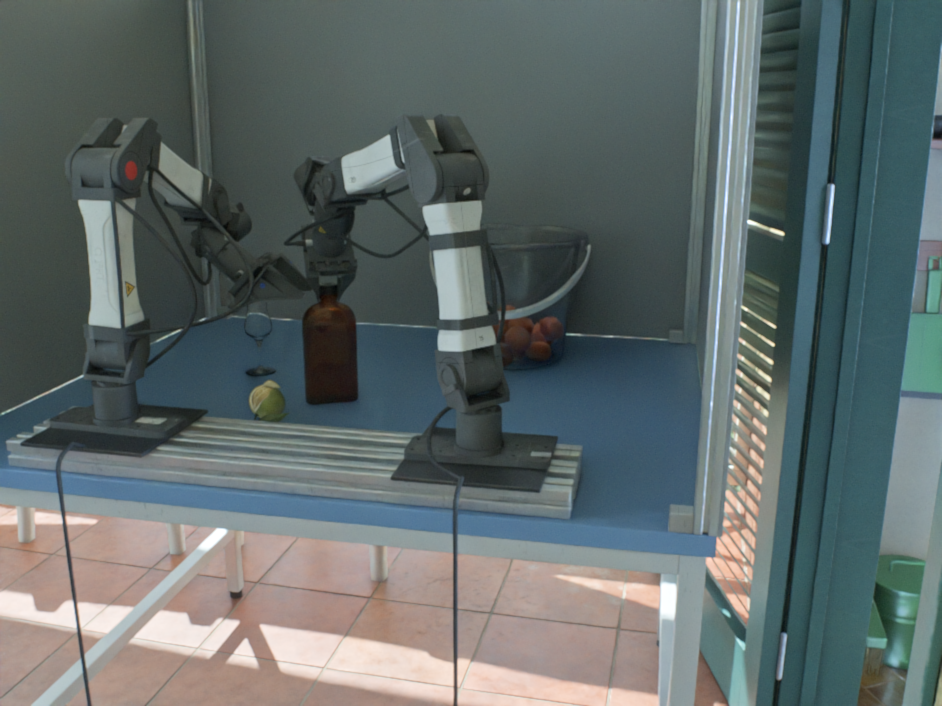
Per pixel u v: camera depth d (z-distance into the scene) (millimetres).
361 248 1460
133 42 1885
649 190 2005
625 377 1790
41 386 1662
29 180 1597
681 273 2036
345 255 1528
